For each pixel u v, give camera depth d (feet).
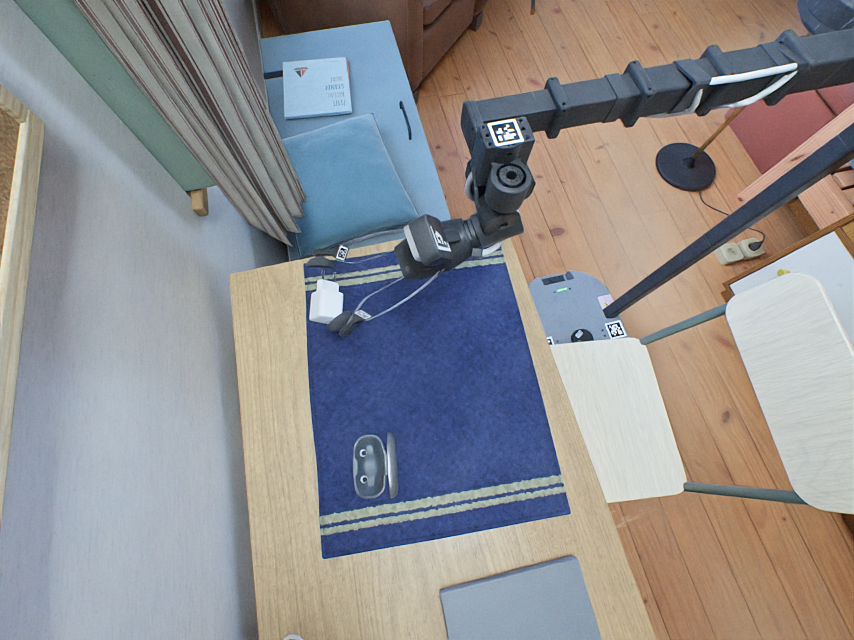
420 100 6.283
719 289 5.232
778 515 4.296
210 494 1.947
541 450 2.169
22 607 0.979
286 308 2.442
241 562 2.101
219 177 2.069
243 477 2.348
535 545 2.021
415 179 3.796
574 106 1.381
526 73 6.541
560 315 4.490
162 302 1.903
